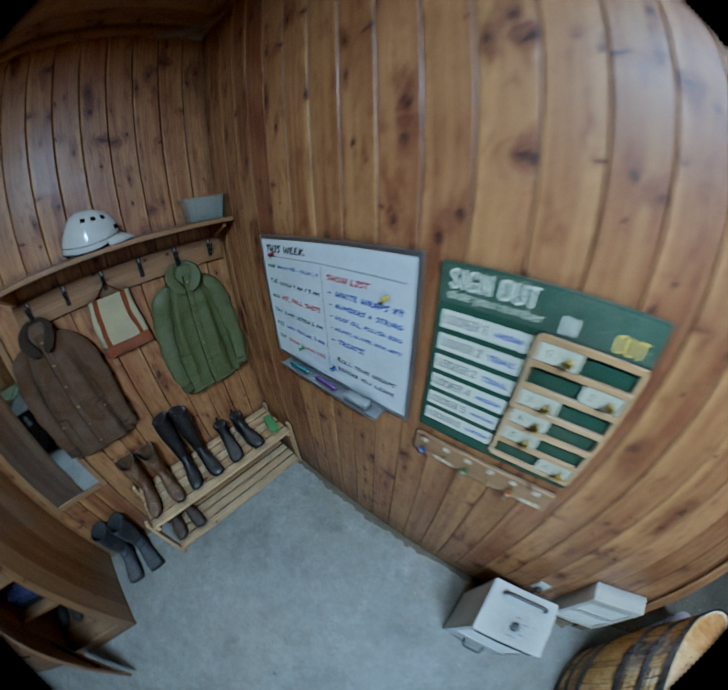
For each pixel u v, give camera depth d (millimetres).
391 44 399
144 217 958
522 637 546
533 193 405
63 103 431
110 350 962
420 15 326
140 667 493
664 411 351
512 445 641
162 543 1263
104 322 913
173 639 734
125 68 554
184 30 621
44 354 678
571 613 633
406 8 327
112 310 932
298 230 881
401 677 706
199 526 1363
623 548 480
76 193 664
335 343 998
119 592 839
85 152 620
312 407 1412
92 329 904
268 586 1153
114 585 850
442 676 684
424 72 402
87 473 948
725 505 217
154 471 1219
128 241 784
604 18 138
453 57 351
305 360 1211
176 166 978
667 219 254
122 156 760
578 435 508
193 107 896
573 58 225
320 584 1191
